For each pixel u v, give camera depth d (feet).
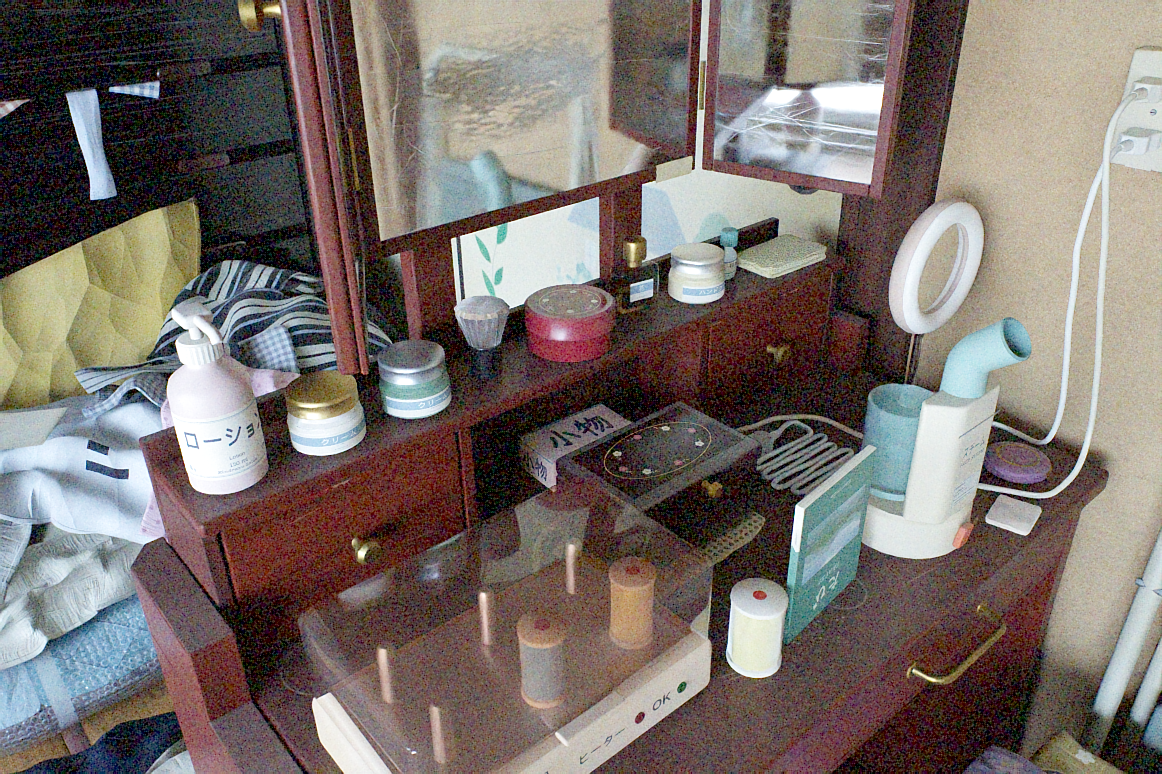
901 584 2.510
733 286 3.147
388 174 2.273
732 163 2.908
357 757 1.881
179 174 5.642
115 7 5.099
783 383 3.443
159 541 2.389
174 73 5.346
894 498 2.618
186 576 2.267
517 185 2.543
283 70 5.824
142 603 2.335
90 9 5.026
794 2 2.600
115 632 4.567
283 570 2.263
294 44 1.498
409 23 2.167
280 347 5.332
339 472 2.234
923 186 3.229
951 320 3.360
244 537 2.157
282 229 6.174
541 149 2.552
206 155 5.701
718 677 2.234
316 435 2.227
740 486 2.642
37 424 4.636
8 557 4.302
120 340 5.398
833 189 2.747
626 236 2.982
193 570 2.266
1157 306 2.812
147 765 4.171
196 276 5.675
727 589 2.505
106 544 4.560
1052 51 2.804
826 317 3.480
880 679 2.274
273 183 6.042
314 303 5.642
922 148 3.186
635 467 2.517
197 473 2.099
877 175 2.654
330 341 5.499
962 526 2.559
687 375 3.126
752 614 2.141
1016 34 2.867
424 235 2.397
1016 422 3.295
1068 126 2.839
